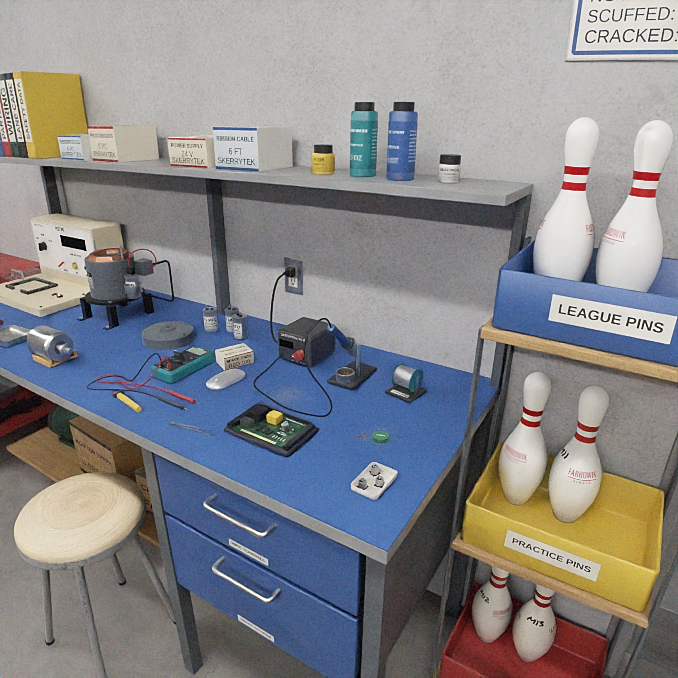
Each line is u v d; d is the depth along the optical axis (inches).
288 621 43.48
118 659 61.51
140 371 56.04
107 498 57.14
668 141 35.38
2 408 100.29
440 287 54.87
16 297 74.71
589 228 40.11
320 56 52.95
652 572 39.08
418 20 46.61
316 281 63.43
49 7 72.14
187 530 47.24
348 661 40.84
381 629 37.81
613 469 51.46
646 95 39.48
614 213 43.65
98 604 68.67
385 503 37.38
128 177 75.38
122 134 62.99
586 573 42.24
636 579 39.99
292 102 56.59
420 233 53.95
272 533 40.11
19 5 75.55
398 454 42.81
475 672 53.64
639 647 41.24
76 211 85.34
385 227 55.88
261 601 41.53
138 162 63.39
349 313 62.44
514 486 50.38
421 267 55.25
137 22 64.36
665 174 40.65
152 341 60.84
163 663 61.25
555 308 36.29
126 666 60.72
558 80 42.39
